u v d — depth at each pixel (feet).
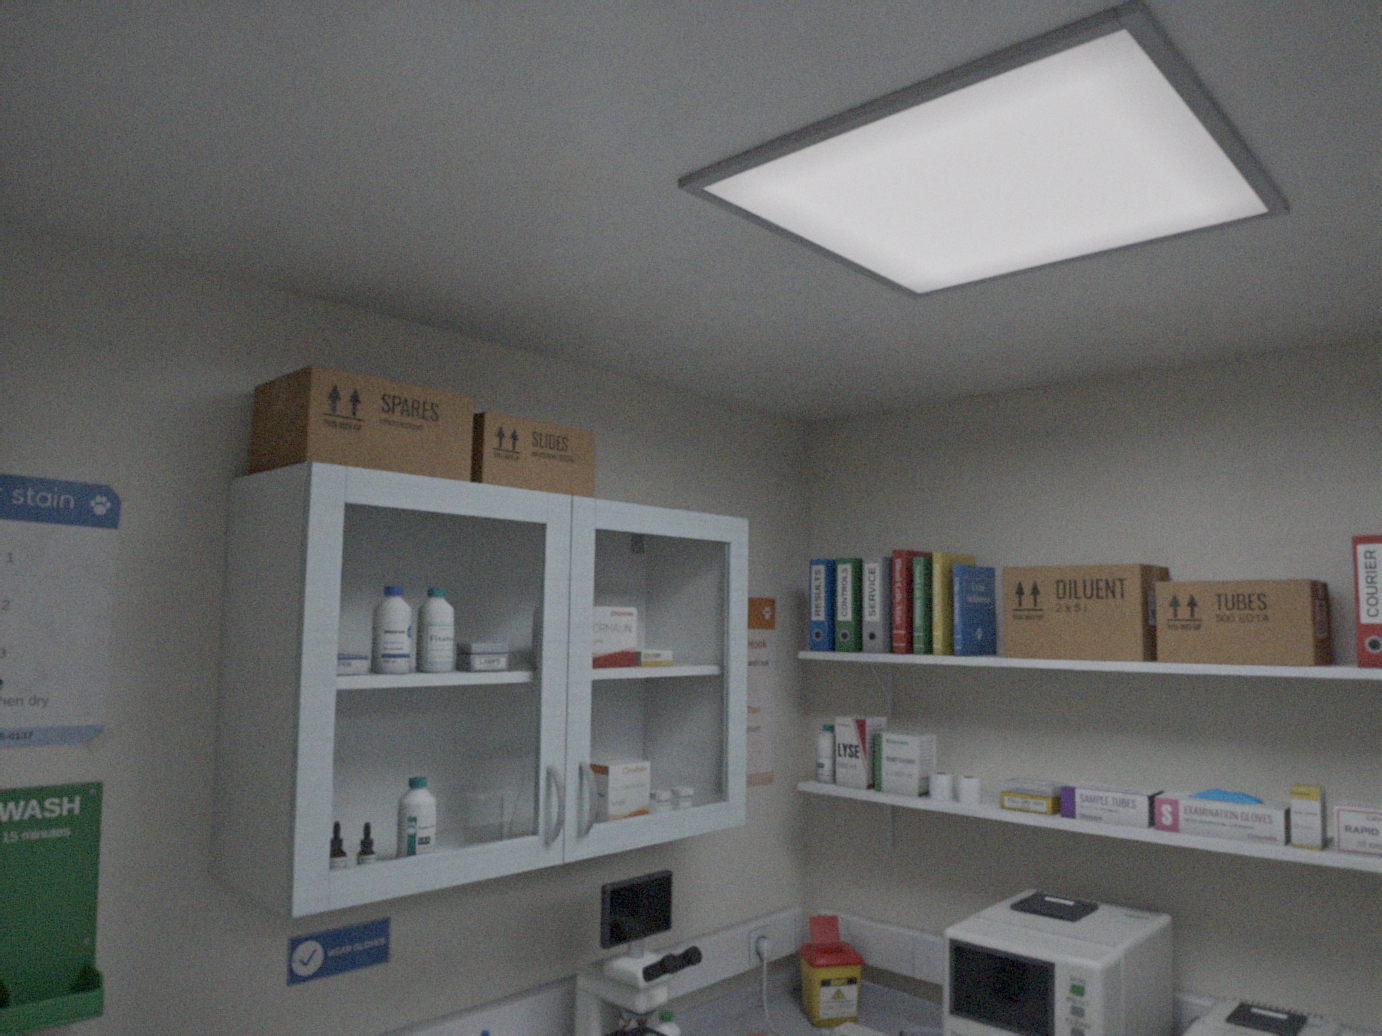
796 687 9.012
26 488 4.667
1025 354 6.874
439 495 5.225
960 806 7.093
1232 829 5.930
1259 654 5.884
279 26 3.100
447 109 3.640
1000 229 4.597
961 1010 6.080
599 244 4.977
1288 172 3.986
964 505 8.149
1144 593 6.480
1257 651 5.893
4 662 4.546
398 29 3.126
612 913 6.011
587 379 7.394
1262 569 6.552
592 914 7.098
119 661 4.933
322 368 4.981
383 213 4.602
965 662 7.165
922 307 5.894
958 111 3.529
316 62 3.315
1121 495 7.262
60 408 4.802
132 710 4.962
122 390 5.023
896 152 3.859
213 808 5.200
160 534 5.122
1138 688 7.052
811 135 3.728
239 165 4.093
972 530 8.080
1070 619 6.737
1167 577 6.854
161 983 4.956
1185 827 6.119
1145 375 7.211
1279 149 3.793
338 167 4.120
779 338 6.600
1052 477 7.645
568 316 6.179
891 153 3.868
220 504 5.364
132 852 4.909
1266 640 5.864
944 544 8.246
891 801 7.481
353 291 5.726
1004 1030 5.887
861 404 8.559
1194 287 5.418
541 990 6.608
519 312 6.107
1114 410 7.351
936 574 7.466
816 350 6.878
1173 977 6.687
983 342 6.602
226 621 5.269
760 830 8.521
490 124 3.754
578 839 5.760
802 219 4.535
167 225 4.731
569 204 4.493
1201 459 6.888
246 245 5.002
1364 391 6.211
